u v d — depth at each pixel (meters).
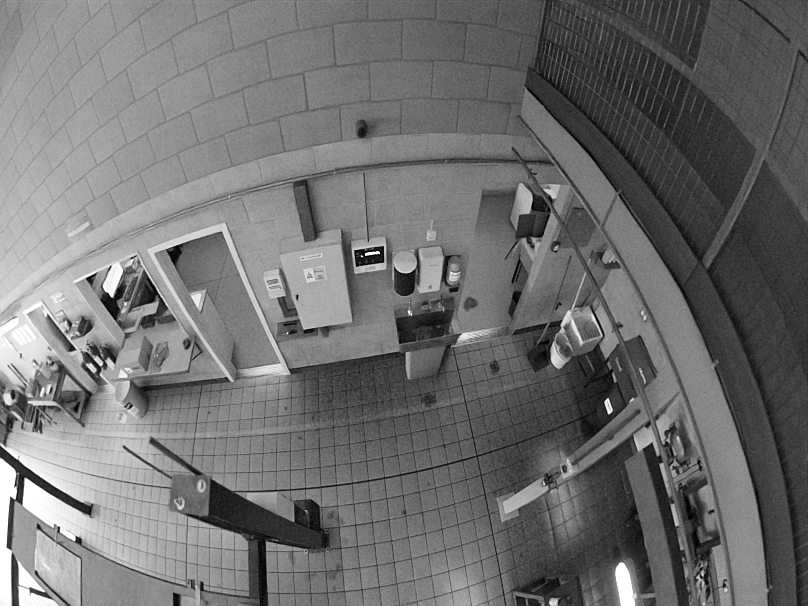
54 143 0.968
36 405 2.298
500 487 3.076
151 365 2.678
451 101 1.833
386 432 3.427
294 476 3.119
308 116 1.739
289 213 2.216
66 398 2.936
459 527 2.873
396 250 2.699
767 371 0.394
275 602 2.386
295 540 1.868
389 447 3.336
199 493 0.928
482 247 5.035
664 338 0.929
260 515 1.386
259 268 2.518
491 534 2.816
